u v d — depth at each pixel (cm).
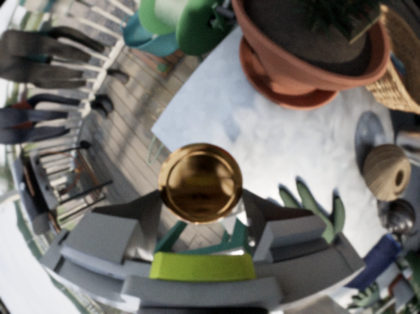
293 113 19.1
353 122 16.3
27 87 51.3
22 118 53.5
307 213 8.3
